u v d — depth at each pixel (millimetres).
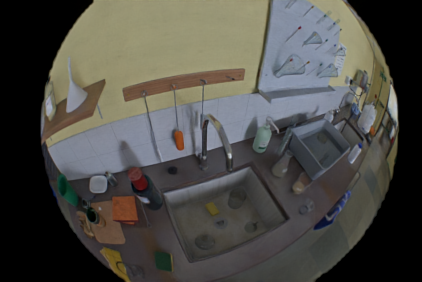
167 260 365
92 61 317
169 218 540
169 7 336
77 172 512
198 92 598
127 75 427
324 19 511
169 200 723
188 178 700
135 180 410
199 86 583
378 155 1982
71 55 230
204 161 709
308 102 972
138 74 445
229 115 736
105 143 527
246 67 609
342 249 708
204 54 504
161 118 591
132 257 341
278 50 575
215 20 428
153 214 539
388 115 2652
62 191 331
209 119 488
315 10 458
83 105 272
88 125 443
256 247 464
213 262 408
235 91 669
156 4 308
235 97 680
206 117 510
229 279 801
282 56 605
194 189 742
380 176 1482
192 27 418
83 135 442
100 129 479
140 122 557
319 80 839
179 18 378
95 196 511
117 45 340
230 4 398
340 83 1072
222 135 436
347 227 1007
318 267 662
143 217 517
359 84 1117
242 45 533
